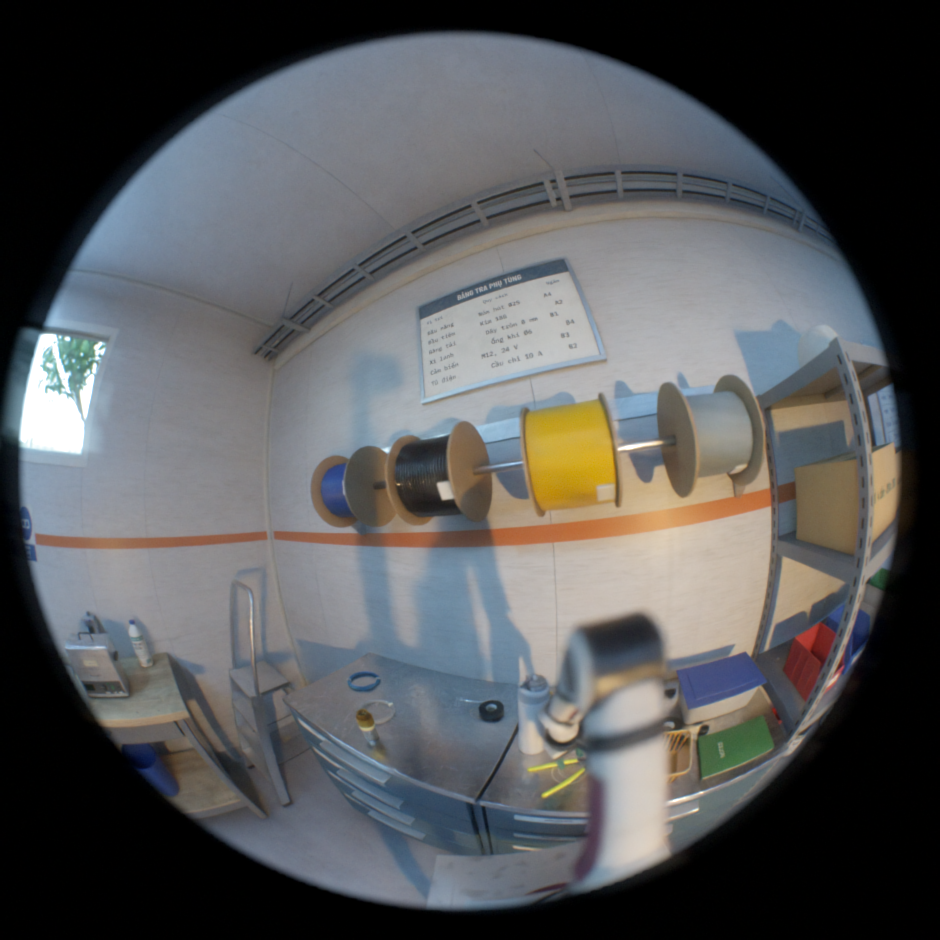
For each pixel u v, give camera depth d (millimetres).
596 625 152
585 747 105
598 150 468
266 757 528
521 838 199
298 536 1304
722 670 351
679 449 444
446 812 300
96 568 347
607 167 449
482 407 871
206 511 1085
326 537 1186
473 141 524
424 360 966
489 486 753
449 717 604
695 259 519
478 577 844
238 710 696
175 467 929
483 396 871
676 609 560
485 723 564
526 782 313
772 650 315
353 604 1096
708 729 230
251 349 1403
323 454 1222
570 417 489
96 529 402
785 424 405
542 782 302
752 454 332
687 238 516
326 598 1188
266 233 774
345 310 1193
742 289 437
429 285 1007
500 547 819
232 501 1252
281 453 1429
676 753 224
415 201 856
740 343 480
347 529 1120
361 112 286
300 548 1296
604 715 104
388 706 657
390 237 856
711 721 255
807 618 252
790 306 313
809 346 211
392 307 1091
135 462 690
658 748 69
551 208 767
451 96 267
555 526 749
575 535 722
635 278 642
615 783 62
